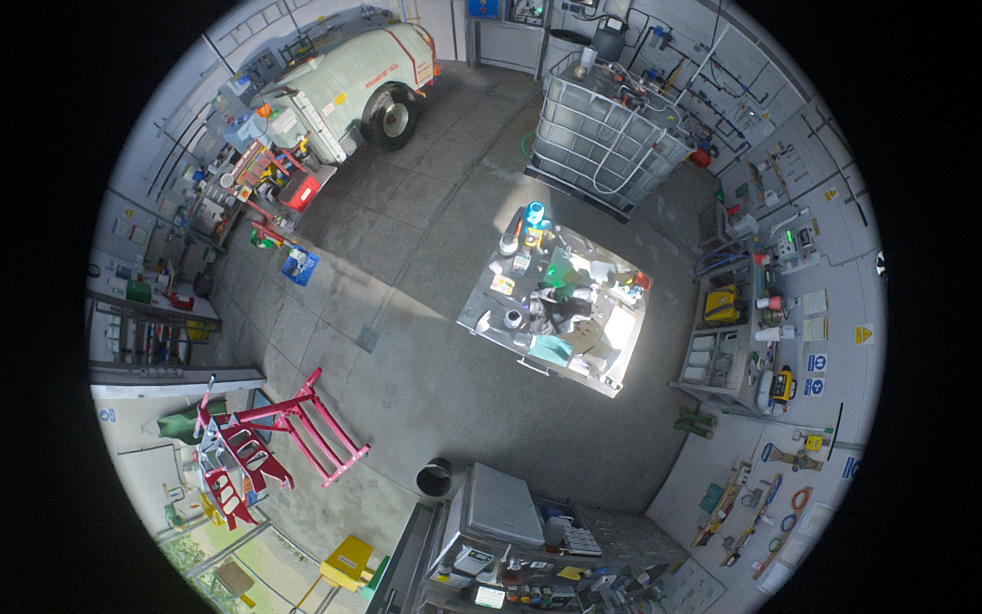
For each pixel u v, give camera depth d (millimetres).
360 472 1677
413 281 1925
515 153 2134
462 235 1986
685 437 1716
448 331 1869
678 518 1149
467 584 751
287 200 1263
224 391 1216
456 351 1847
